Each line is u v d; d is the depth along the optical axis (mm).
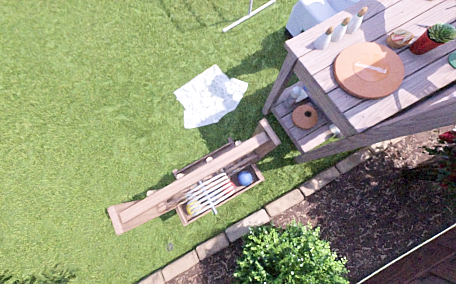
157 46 1755
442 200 1336
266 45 1715
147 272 1311
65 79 1741
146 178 1473
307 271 879
